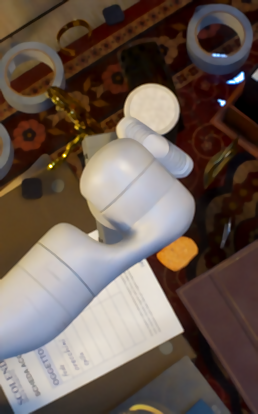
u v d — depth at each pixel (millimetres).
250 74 1405
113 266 824
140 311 1535
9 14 2480
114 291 1544
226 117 1577
